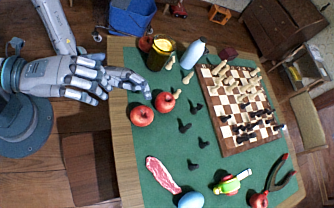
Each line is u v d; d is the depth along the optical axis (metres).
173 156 0.519
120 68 0.449
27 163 0.897
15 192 0.794
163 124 0.550
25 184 0.842
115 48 0.600
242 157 0.611
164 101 0.520
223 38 2.188
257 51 2.415
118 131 0.490
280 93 2.209
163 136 0.534
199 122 0.603
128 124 0.509
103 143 0.733
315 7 1.584
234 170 0.577
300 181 0.686
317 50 1.725
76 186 0.619
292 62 2.151
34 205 0.816
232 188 0.478
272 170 0.633
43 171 0.923
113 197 0.657
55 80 0.232
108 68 0.442
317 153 2.072
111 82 0.432
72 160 0.654
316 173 1.894
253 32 2.329
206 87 0.662
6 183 0.789
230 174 0.513
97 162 0.691
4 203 0.735
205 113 0.628
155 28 1.788
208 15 2.253
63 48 0.388
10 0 1.263
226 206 0.511
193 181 0.509
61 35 0.369
